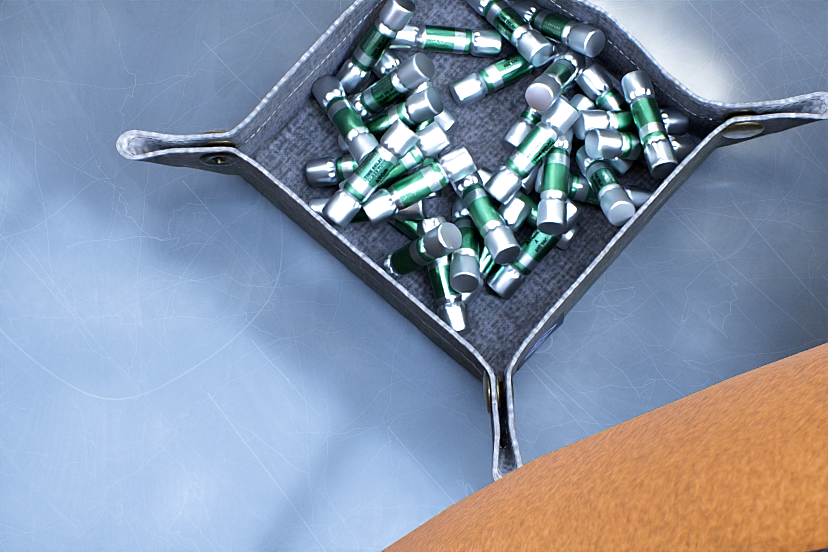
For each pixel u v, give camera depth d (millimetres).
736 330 840
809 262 848
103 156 862
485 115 864
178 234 852
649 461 210
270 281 846
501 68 856
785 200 855
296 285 845
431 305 841
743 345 838
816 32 877
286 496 820
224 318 841
